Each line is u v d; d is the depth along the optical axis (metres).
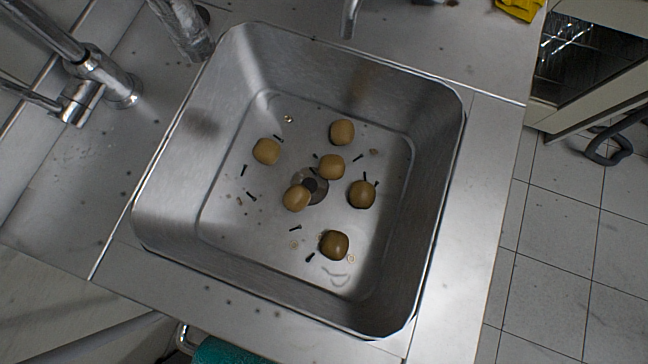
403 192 0.560
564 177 1.308
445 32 0.438
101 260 0.355
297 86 0.571
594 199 1.284
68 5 0.353
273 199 0.557
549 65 1.305
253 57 0.513
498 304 1.172
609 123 1.376
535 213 1.266
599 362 1.121
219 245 0.535
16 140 0.344
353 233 0.541
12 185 0.357
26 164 0.364
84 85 0.341
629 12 0.733
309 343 0.331
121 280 0.347
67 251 0.355
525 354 1.127
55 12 0.343
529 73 0.421
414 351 0.329
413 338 0.333
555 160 1.328
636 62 0.862
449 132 0.434
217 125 0.506
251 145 0.584
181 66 0.421
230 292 0.344
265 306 0.340
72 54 0.316
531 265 1.211
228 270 0.392
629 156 1.335
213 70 0.439
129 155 0.386
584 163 1.325
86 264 0.351
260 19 0.443
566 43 1.335
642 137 1.359
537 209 1.271
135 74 0.417
